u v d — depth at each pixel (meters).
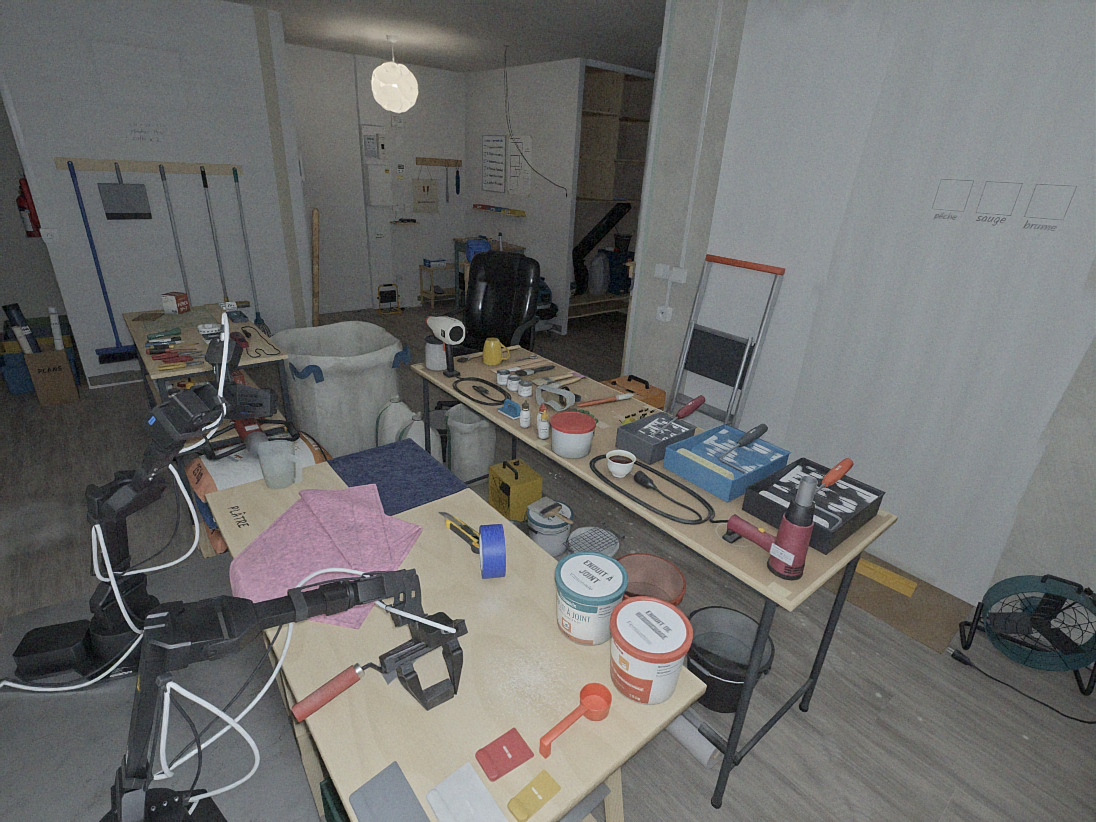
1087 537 2.065
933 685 2.011
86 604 1.333
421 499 1.531
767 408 2.964
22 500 2.709
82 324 3.786
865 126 2.329
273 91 4.021
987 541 2.315
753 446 1.781
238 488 1.534
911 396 2.416
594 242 6.265
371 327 3.498
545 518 2.505
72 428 3.397
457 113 6.276
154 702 0.761
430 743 0.900
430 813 0.804
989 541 2.309
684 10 2.837
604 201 5.750
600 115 5.559
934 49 2.099
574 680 1.025
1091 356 1.950
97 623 1.181
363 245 6.111
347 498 1.498
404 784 0.837
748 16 2.599
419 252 6.556
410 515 1.464
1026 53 1.911
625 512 2.907
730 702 1.820
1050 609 2.023
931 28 2.093
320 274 5.927
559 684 1.016
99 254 3.717
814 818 1.570
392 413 2.936
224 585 1.415
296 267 4.527
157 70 3.588
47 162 3.414
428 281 6.759
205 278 4.149
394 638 1.090
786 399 2.869
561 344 5.541
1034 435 2.119
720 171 2.876
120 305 3.882
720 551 1.364
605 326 6.258
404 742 0.899
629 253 6.392
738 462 1.715
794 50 2.477
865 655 2.120
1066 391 2.021
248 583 1.198
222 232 4.118
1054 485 2.106
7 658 1.185
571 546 2.322
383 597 0.909
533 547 1.372
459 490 1.582
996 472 2.238
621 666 0.975
